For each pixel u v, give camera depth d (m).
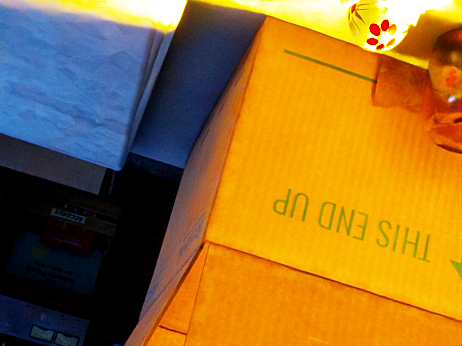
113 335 3.122
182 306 1.081
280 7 0.807
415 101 0.824
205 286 0.719
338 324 0.735
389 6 0.638
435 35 0.788
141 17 0.811
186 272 0.728
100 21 0.836
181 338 1.071
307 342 0.721
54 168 1.815
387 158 0.800
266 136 0.781
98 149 1.118
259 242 0.748
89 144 1.111
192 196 0.919
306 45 0.818
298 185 0.772
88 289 3.368
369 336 0.737
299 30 0.822
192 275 1.095
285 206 0.763
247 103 0.787
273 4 0.805
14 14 0.863
